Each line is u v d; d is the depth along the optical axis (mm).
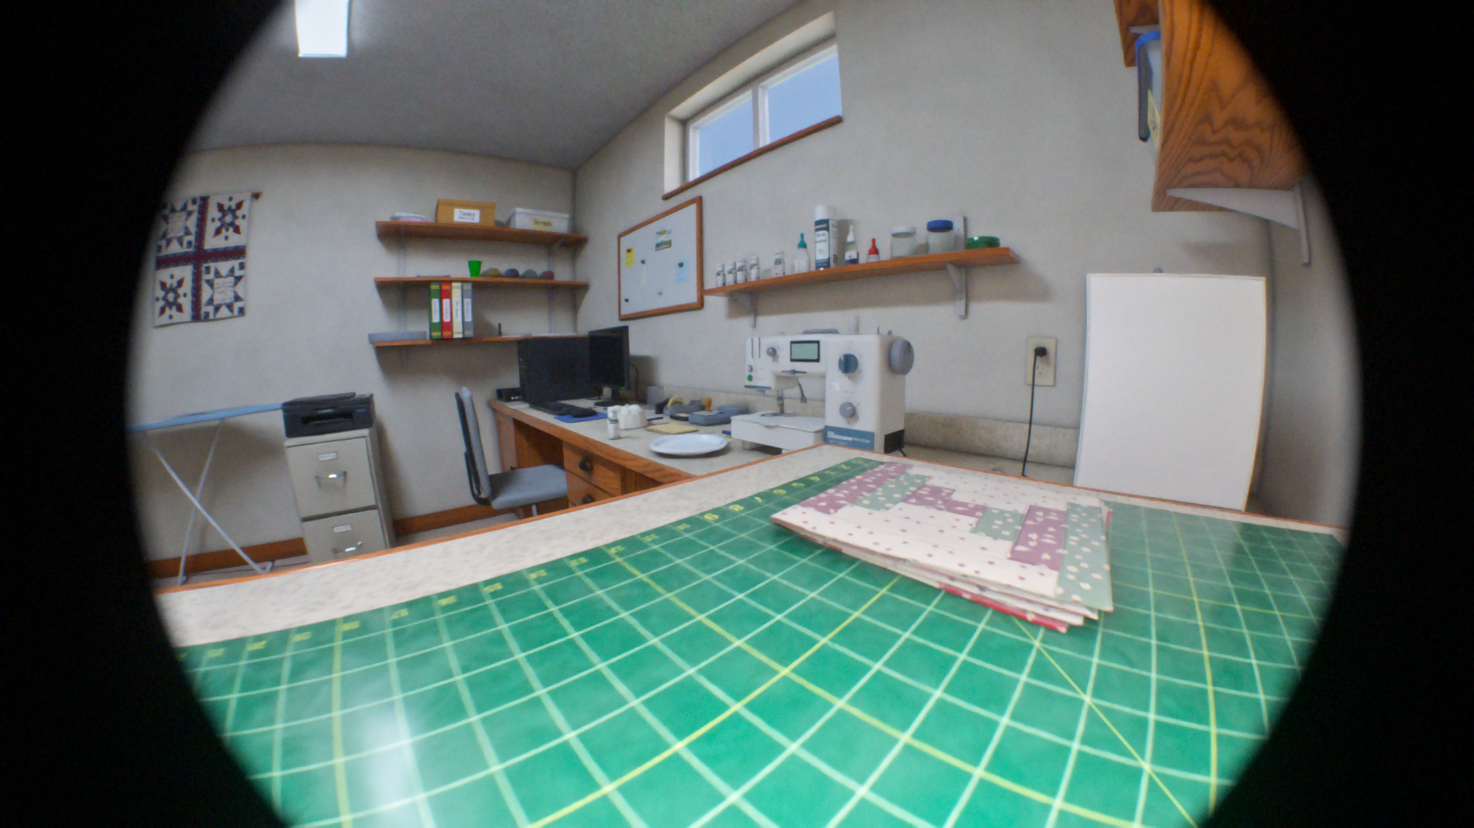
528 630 166
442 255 2158
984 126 879
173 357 1117
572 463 1482
